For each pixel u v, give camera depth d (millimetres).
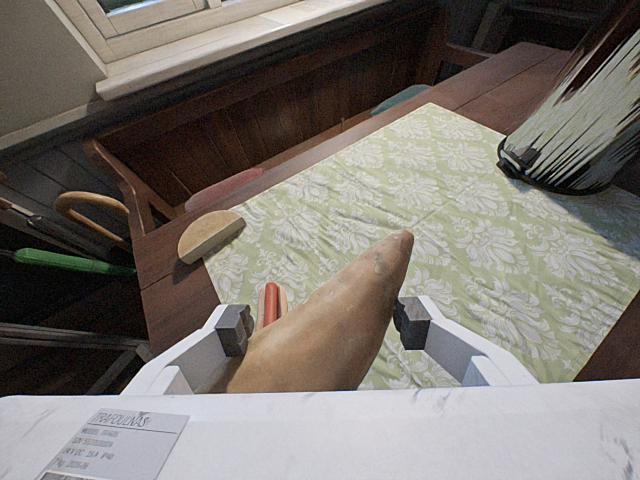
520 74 638
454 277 333
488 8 1135
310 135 1048
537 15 996
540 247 344
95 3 563
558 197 391
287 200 457
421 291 327
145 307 361
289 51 771
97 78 561
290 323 96
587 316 286
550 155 366
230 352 90
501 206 393
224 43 619
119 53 641
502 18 1181
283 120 909
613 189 388
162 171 775
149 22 640
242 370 85
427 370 273
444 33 955
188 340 78
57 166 635
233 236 420
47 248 772
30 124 548
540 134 368
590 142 321
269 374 80
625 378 248
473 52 907
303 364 82
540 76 621
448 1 1009
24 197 639
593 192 381
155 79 574
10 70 475
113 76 575
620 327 275
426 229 384
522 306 301
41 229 588
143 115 640
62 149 616
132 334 1087
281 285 356
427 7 920
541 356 268
